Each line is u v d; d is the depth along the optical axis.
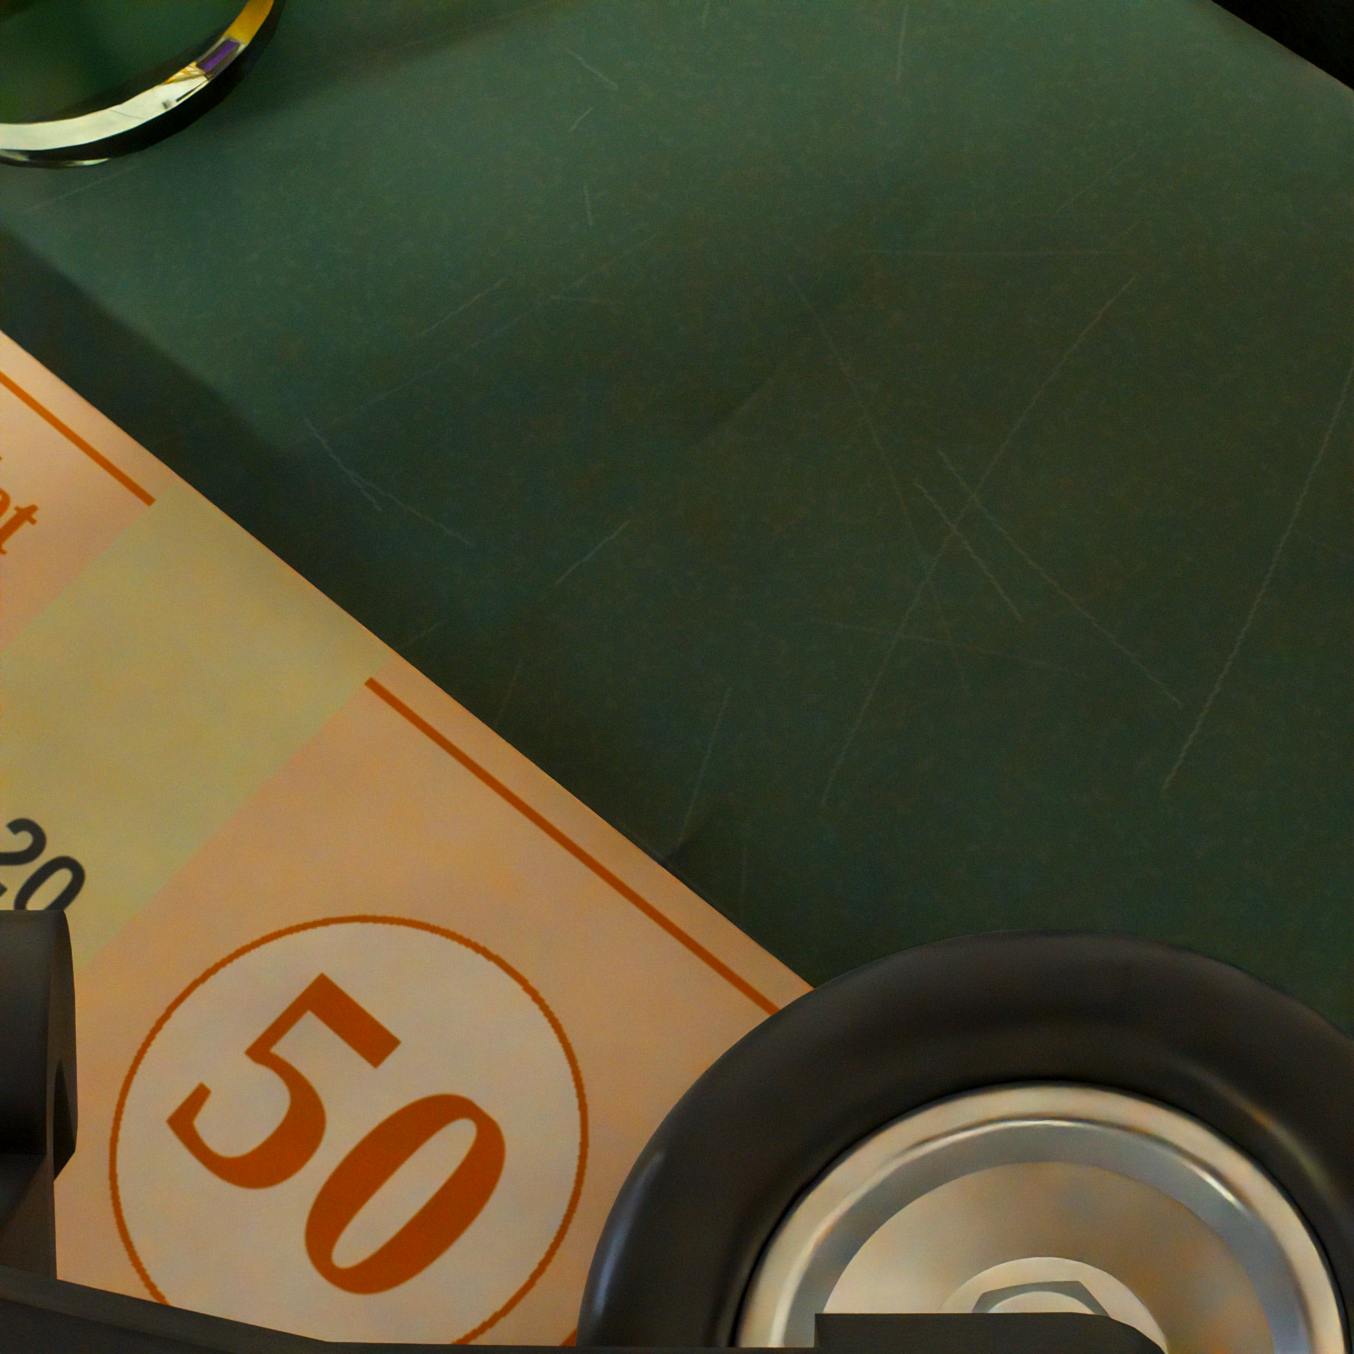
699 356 0.279
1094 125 0.285
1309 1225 0.194
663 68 0.295
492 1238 0.235
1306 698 0.255
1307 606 0.259
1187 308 0.274
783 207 0.285
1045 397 0.272
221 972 0.249
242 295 0.290
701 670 0.264
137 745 0.260
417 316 0.286
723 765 0.260
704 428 0.275
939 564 0.266
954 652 0.262
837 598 0.266
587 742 0.263
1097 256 0.278
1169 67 0.287
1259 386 0.269
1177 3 0.291
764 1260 0.198
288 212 0.293
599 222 0.288
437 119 0.296
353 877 0.251
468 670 0.268
